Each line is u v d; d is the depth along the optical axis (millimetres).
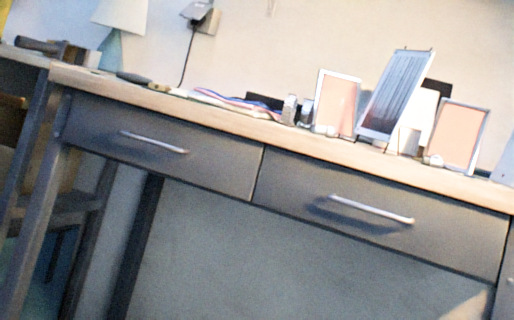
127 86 1522
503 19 1835
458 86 1841
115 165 2104
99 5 2064
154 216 2064
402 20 1925
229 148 1431
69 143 1585
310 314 1859
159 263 2031
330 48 1979
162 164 1475
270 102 1845
